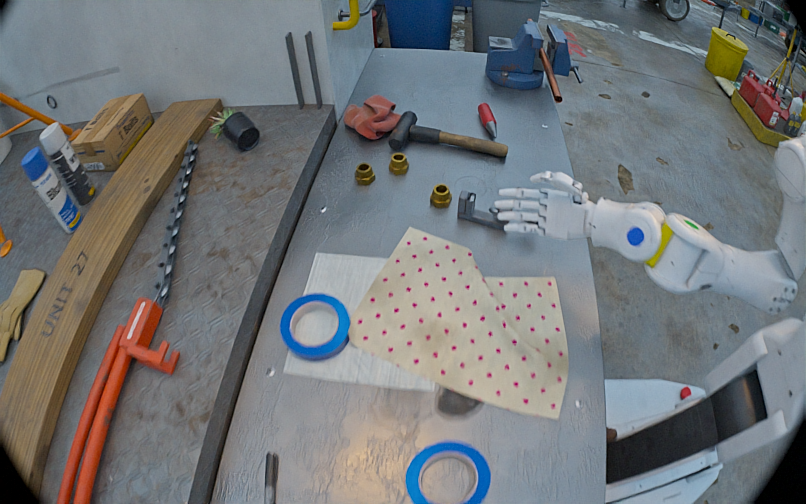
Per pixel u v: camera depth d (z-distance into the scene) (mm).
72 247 681
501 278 717
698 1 5597
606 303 1540
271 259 723
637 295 1548
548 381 583
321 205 857
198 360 566
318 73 943
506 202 676
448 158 938
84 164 894
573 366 596
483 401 573
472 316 671
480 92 1130
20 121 1165
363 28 1193
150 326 580
